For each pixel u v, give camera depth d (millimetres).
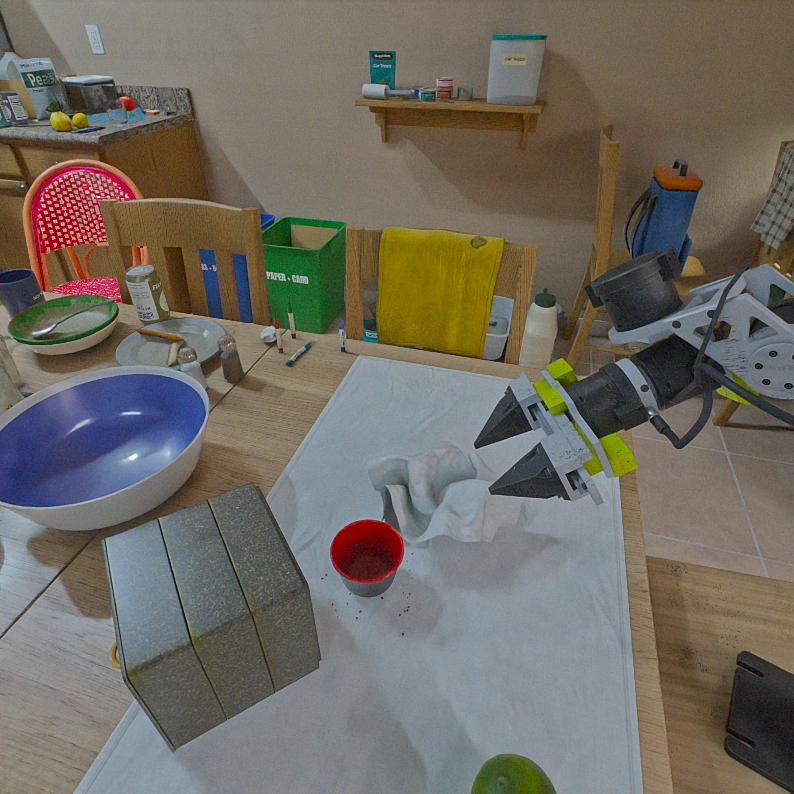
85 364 998
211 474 761
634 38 1851
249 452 799
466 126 2159
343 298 2733
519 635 563
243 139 2488
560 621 576
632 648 553
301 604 453
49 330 1045
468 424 851
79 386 777
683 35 1808
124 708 505
